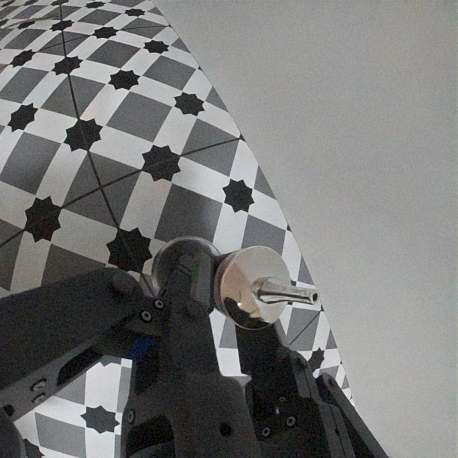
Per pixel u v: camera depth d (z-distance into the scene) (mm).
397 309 169
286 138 201
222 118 241
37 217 134
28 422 82
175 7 193
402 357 176
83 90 161
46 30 124
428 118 84
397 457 214
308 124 171
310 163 193
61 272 141
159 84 206
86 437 111
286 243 257
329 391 55
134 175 184
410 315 156
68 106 153
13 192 122
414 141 102
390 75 90
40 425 89
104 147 172
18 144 124
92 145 166
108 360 147
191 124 219
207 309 58
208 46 204
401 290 159
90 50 164
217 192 223
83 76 161
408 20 51
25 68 118
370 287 193
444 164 89
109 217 169
